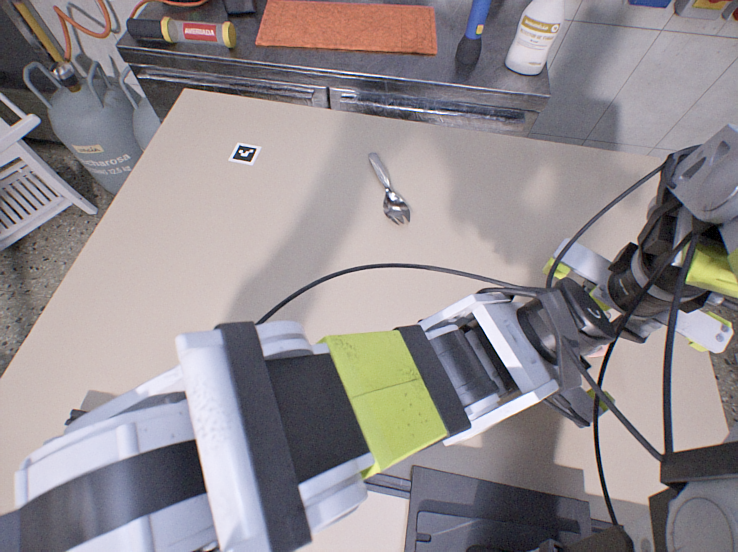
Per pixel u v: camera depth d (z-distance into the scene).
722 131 0.251
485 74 0.800
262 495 0.120
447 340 0.263
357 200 0.670
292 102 0.854
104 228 0.631
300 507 0.124
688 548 0.163
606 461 0.481
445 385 0.226
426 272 0.604
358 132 0.750
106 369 0.522
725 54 1.098
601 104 1.290
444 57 0.825
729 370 1.423
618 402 0.516
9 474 0.460
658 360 0.544
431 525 0.415
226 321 0.558
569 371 0.258
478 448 0.485
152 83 0.866
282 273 0.598
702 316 0.354
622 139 1.397
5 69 1.521
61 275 1.551
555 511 0.432
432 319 0.270
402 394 0.200
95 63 1.281
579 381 0.261
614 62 1.164
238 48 0.825
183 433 0.160
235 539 0.113
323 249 0.621
